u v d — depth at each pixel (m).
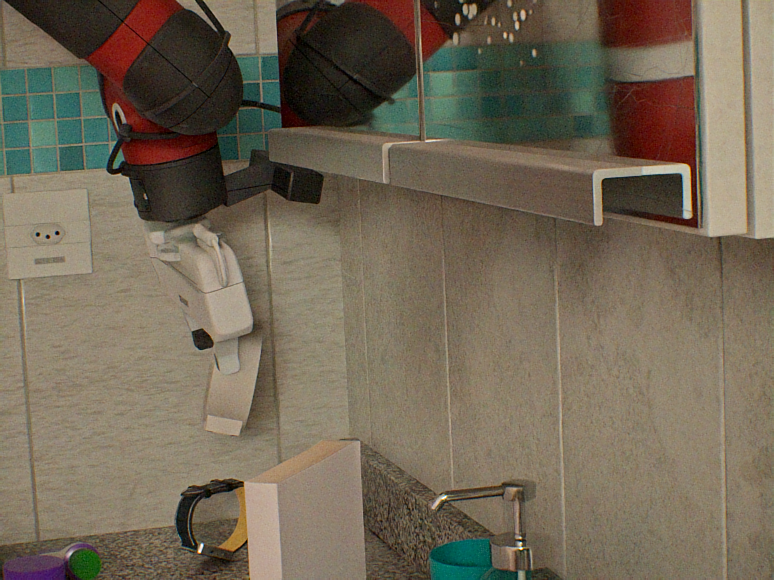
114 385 1.784
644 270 1.129
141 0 1.341
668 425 1.112
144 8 1.343
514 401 1.376
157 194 1.524
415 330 1.608
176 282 1.596
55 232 1.748
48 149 1.741
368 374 1.771
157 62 1.354
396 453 1.699
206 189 1.531
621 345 1.173
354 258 1.786
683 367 1.085
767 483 0.993
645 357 1.138
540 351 1.315
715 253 1.032
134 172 1.529
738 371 1.017
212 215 1.794
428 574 1.564
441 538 1.519
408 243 1.608
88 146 1.752
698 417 1.071
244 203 1.802
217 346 1.547
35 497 1.774
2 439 1.757
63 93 1.740
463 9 0.960
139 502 1.804
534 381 1.331
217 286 1.492
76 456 1.780
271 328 1.826
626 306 1.160
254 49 1.788
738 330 1.013
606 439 1.209
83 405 1.777
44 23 1.330
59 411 1.770
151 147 1.507
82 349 1.770
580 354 1.242
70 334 1.765
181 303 1.599
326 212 1.828
